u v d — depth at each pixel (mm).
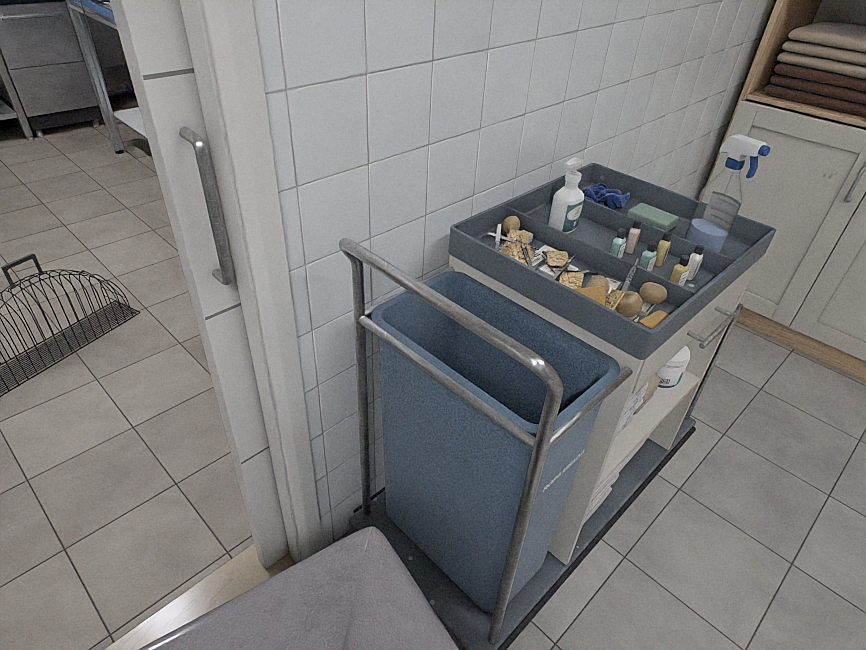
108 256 2678
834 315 2197
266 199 897
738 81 2132
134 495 1689
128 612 1431
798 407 2124
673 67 1704
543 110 1336
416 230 1213
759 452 1943
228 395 1128
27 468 1747
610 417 1108
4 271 1909
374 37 913
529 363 743
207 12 713
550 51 1250
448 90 1085
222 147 824
